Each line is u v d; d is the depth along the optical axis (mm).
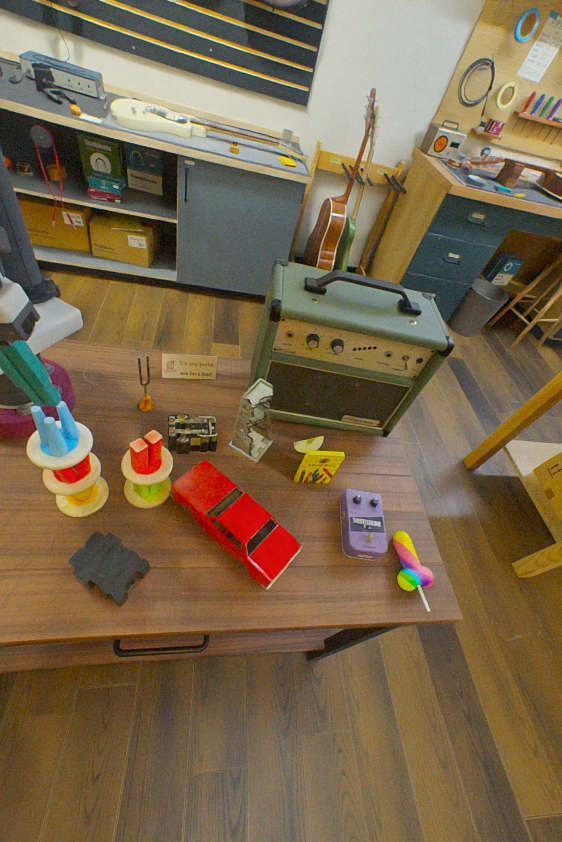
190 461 700
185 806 939
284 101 2085
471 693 1240
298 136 2194
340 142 2253
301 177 1841
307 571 615
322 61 1974
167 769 971
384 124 2202
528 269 2982
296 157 1940
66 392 681
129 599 532
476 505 1757
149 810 923
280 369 692
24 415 631
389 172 2357
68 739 967
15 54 1877
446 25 1920
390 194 2441
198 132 1833
